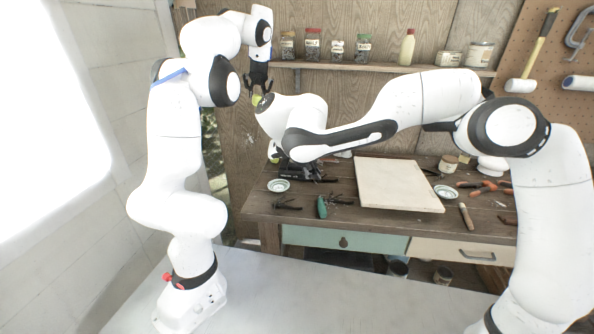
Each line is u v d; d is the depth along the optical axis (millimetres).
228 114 1389
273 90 1291
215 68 553
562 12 980
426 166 1270
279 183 1072
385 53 1145
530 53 1063
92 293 730
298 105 578
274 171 1183
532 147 406
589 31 985
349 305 759
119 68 767
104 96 721
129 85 807
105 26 708
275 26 1135
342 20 1095
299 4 1080
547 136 410
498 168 1160
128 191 837
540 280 426
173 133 513
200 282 682
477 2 1012
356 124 508
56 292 633
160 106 499
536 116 388
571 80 1049
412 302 773
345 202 966
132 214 584
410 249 960
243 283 813
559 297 405
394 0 1037
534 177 448
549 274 423
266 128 617
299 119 549
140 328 685
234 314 725
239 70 1256
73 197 647
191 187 1226
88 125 672
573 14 979
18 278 548
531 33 1026
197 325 689
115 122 769
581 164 418
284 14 1106
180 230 558
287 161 1166
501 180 1125
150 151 528
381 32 1103
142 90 862
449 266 1556
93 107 681
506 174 1221
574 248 421
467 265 1567
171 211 554
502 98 408
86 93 659
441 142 1343
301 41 1156
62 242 636
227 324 700
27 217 551
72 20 619
